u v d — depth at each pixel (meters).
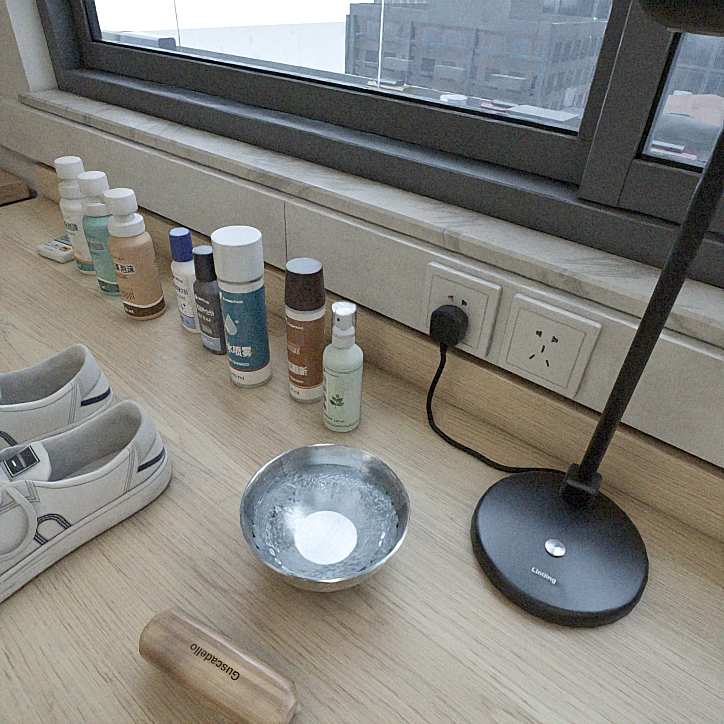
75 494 0.432
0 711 0.356
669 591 0.454
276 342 0.727
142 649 0.357
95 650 0.393
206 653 0.354
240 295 0.569
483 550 0.461
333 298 0.691
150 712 0.362
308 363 0.594
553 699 0.381
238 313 0.582
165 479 0.509
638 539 0.475
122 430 0.510
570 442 0.555
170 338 0.723
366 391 0.653
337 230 0.629
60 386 0.576
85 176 0.710
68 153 0.968
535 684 0.389
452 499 0.525
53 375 0.564
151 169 0.819
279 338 0.735
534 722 0.369
